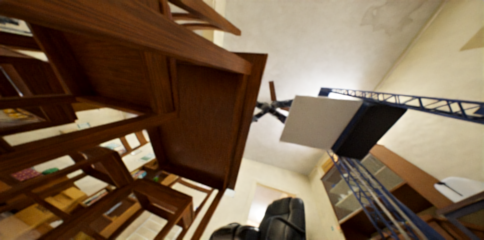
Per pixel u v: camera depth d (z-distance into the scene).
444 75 1.152
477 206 0.539
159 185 0.721
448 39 1.215
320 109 0.695
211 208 0.762
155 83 0.278
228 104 0.615
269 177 3.023
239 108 0.547
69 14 0.078
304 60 2.056
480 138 0.846
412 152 1.194
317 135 0.774
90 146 0.204
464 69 1.035
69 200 1.840
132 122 0.256
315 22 1.797
